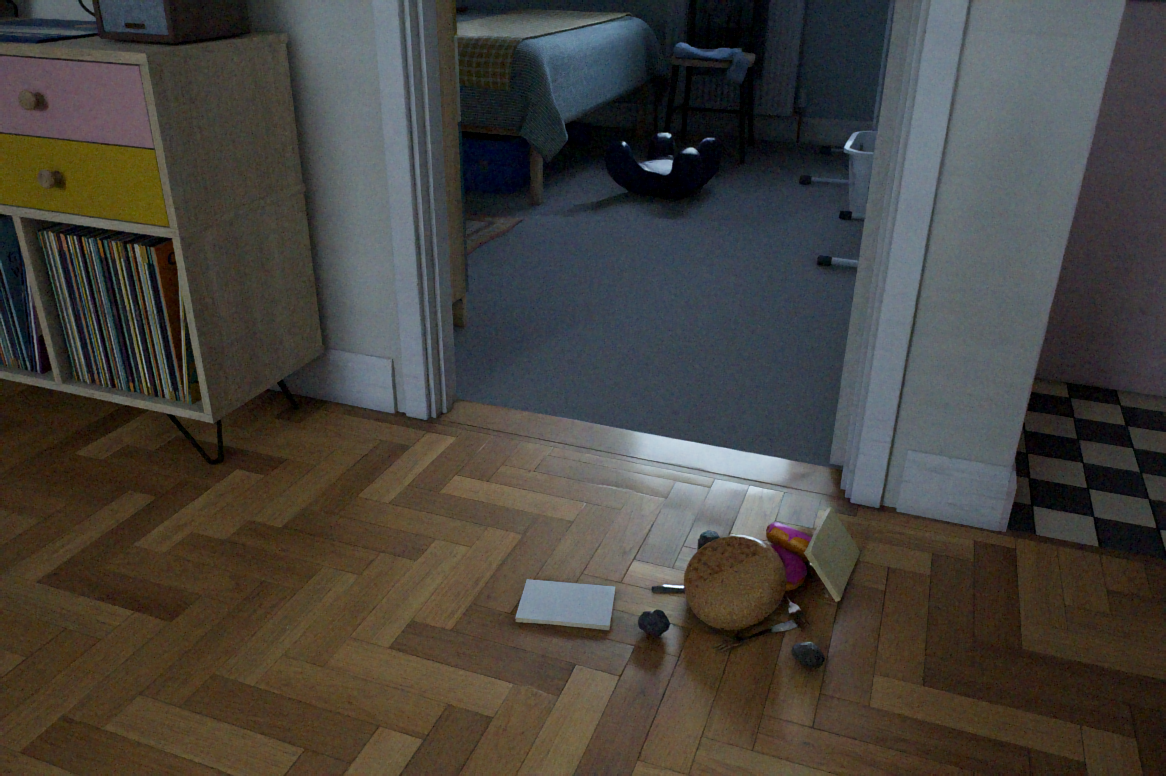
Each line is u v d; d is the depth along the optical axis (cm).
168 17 158.2
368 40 179.1
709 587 148.2
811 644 141.2
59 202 170.8
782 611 153.0
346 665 140.6
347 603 153.4
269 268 188.5
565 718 131.8
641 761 125.3
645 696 135.7
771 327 262.1
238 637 145.8
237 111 172.7
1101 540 172.2
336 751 126.0
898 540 171.3
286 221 191.1
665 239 334.7
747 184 408.3
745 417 213.6
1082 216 216.0
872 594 157.3
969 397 167.2
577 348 247.3
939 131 149.6
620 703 134.4
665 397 222.2
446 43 225.0
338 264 203.0
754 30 451.2
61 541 167.6
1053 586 159.8
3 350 196.1
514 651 143.8
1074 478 191.7
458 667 140.6
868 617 152.0
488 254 316.8
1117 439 206.7
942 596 157.1
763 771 123.9
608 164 379.5
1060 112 144.2
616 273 301.2
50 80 160.0
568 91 376.4
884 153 165.4
